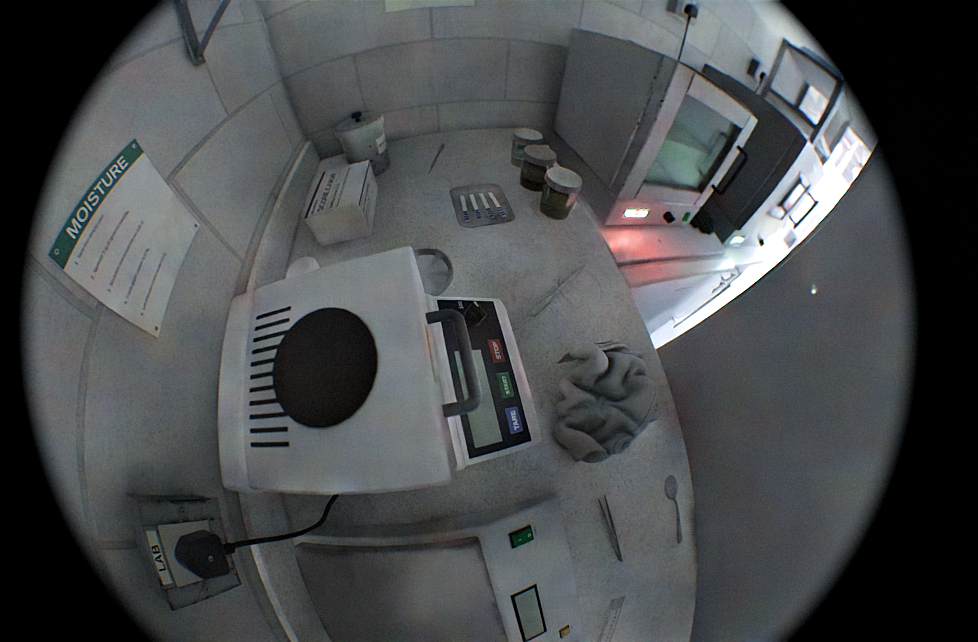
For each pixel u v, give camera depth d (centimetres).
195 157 16.5
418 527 23.0
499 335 33.0
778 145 21.7
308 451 15.2
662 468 28.0
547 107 59.2
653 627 14.1
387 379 17.6
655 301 60.2
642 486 27.2
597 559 23.1
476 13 30.1
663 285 50.6
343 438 15.7
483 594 15.4
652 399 26.3
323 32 25.8
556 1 25.5
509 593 17.5
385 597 14.8
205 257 22.1
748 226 48.0
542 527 22.5
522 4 27.5
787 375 13.8
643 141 31.0
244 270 31.4
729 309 23.0
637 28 27.8
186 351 17.9
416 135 62.9
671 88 19.8
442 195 49.8
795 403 12.1
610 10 24.6
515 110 59.8
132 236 9.0
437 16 29.9
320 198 39.5
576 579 22.0
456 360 28.9
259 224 35.5
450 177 52.7
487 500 27.8
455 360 28.9
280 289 20.9
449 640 12.5
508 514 22.8
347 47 32.2
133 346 9.9
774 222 45.8
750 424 19.3
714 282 58.5
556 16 30.1
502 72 47.6
